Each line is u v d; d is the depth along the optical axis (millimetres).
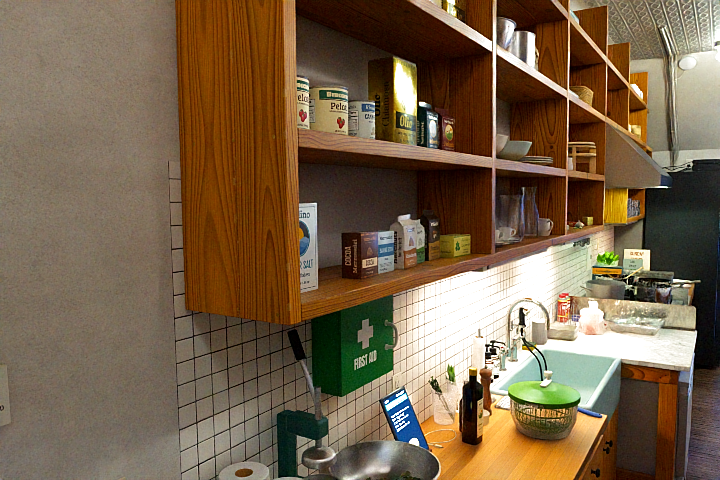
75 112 1033
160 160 1195
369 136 1434
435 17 1590
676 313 3832
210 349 1332
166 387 1229
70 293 1038
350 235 1452
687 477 3603
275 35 1060
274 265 1104
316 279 1295
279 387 1548
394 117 1619
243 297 1158
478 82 2013
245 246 1144
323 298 1186
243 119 1121
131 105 1131
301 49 1574
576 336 3580
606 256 5227
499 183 2978
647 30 4792
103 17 1072
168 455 1239
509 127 3099
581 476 2007
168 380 1233
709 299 5761
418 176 2174
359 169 1837
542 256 3764
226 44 1132
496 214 2956
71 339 1043
